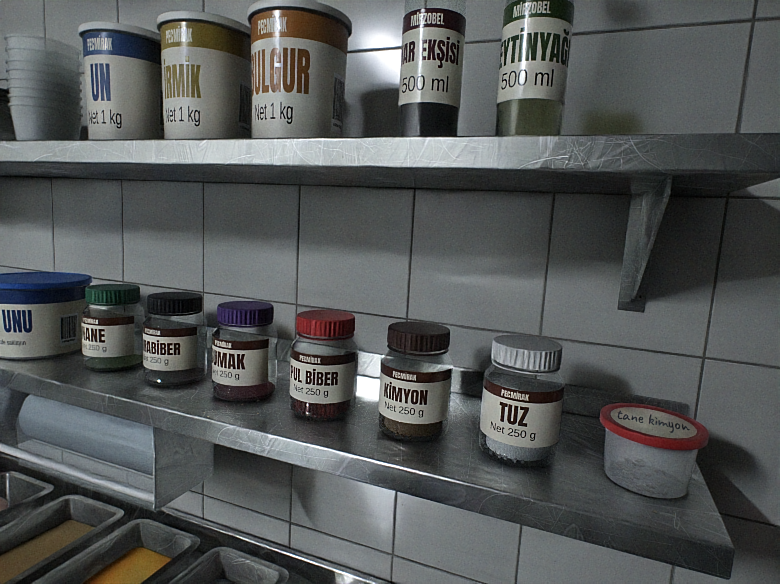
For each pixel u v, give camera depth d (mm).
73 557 836
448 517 788
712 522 446
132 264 980
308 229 824
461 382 746
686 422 513
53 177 1038
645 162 403
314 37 561
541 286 696
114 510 971
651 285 645
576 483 501
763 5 570
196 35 604
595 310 673
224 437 601
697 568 422
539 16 476
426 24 517
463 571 789
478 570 779
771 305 599
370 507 839
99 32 653
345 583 844
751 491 629
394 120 748
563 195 672
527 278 702
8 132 841
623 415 523
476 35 691
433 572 808
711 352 628
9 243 1111
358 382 774
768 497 622
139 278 977
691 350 636
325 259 818
